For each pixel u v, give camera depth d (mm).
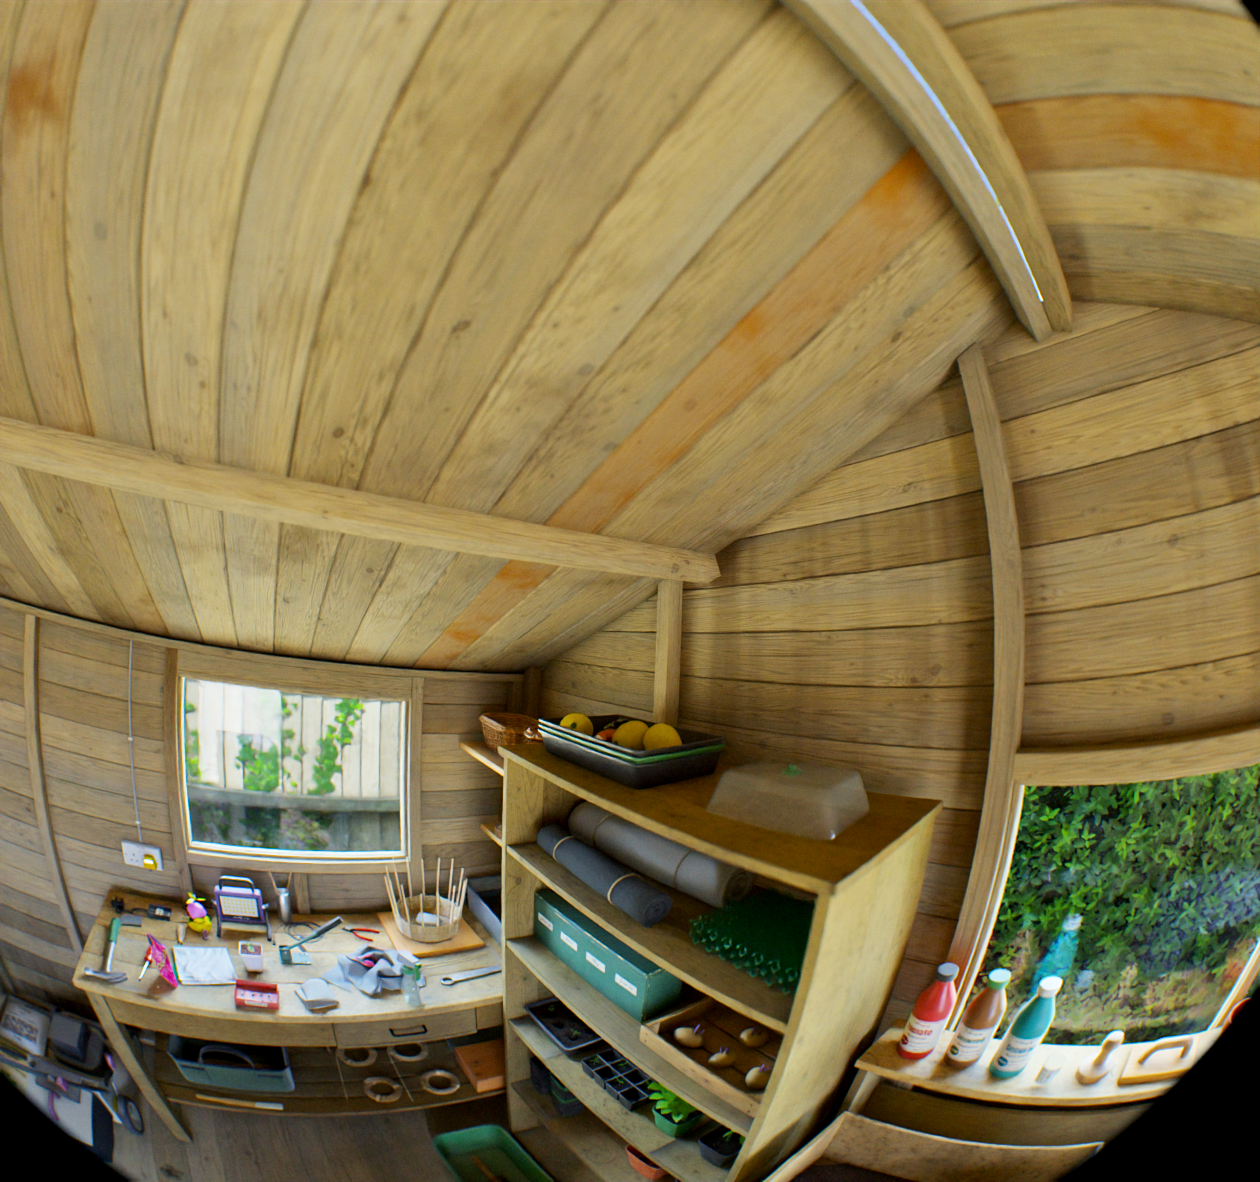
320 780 1983
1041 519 610
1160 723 357
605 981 775
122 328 425
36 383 418
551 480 865
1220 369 319
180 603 1031
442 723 1676
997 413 690
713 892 741
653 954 610
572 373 668
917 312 642
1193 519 371
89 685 997
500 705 1813
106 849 855
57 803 790
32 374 404
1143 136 194
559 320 590
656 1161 373
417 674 1624
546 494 898
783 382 743
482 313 561
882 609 840
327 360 566
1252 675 225
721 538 1167
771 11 295
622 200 466
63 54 130
